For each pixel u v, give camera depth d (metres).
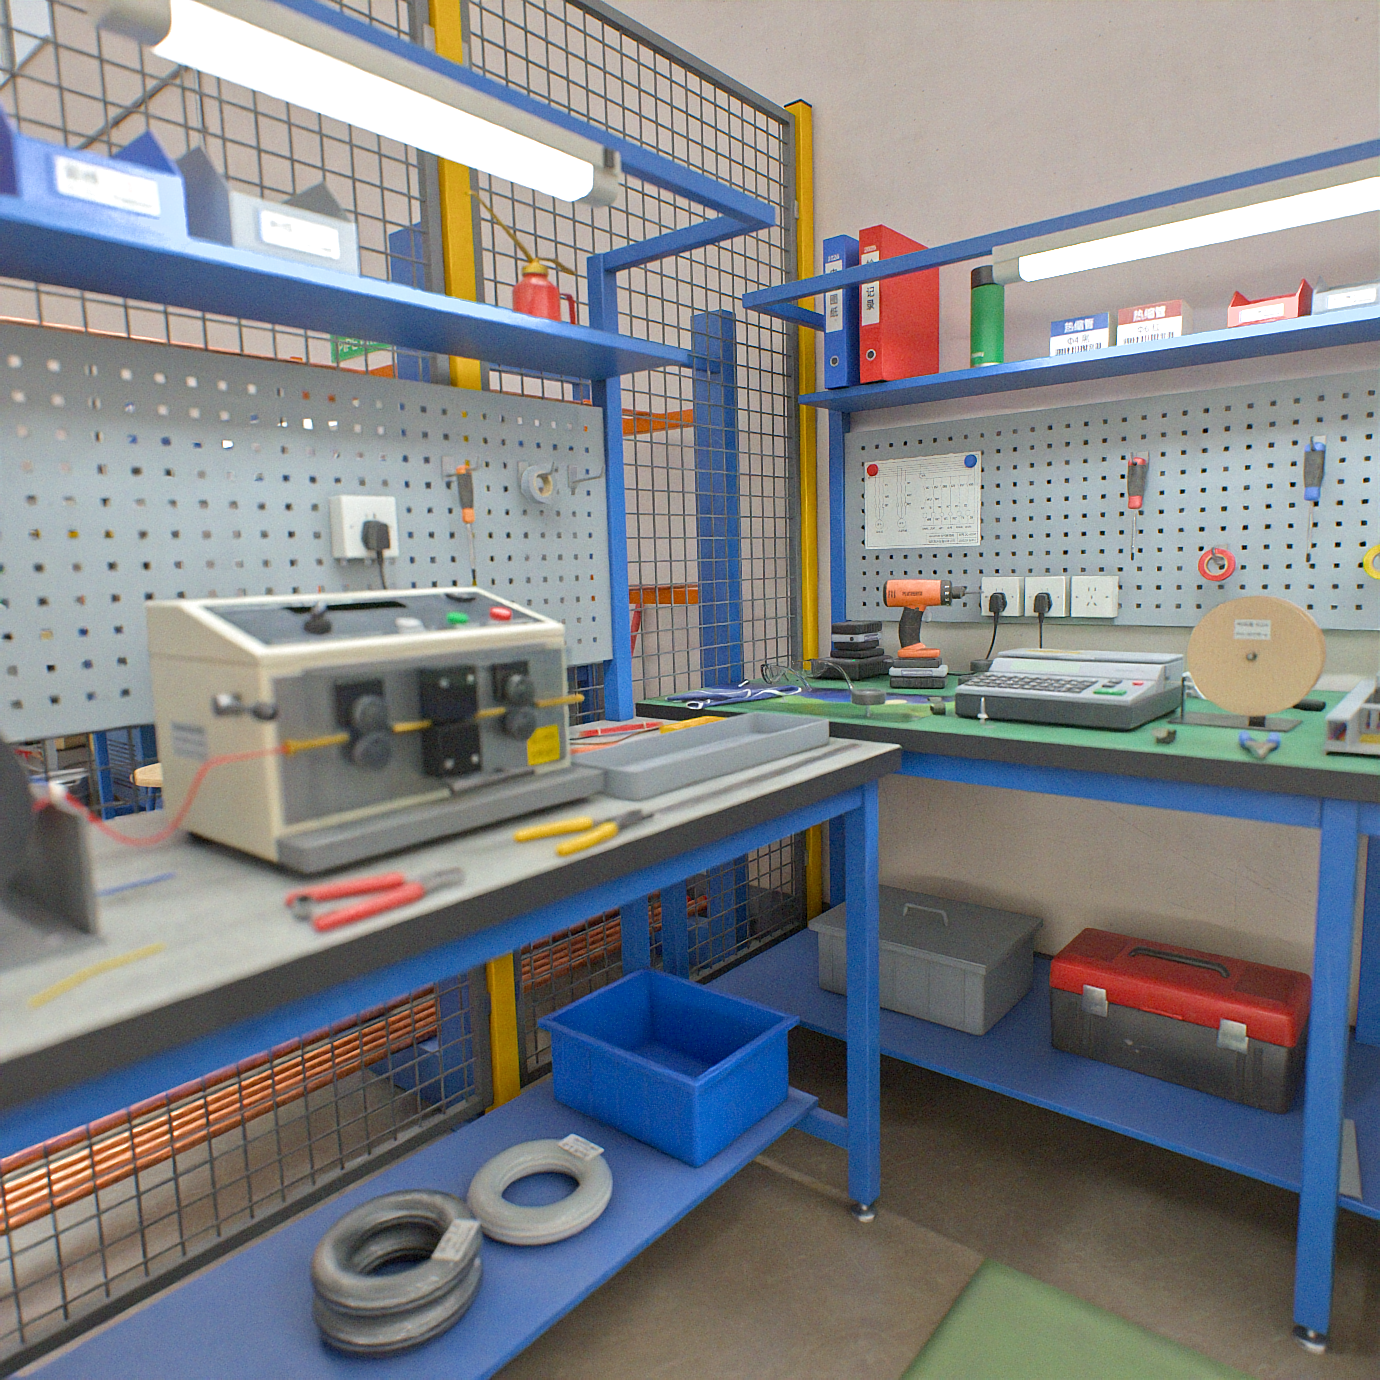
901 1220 1.617
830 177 2.401
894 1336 1.377
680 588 2.581
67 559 1.127
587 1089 1.644
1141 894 2.129
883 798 2.513
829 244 2.109
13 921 0.844
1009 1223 1.602
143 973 0.738
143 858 1.039
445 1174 1.508
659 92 2.701
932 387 2.066
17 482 1.085
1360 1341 1.345
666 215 2.736
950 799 2.393
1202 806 1.346
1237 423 1.860
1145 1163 1.748
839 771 1.399
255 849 0.988
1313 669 1.442
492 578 1.603
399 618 1.133
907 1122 1.896
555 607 1.714
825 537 2.531
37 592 1.106
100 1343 1.195
